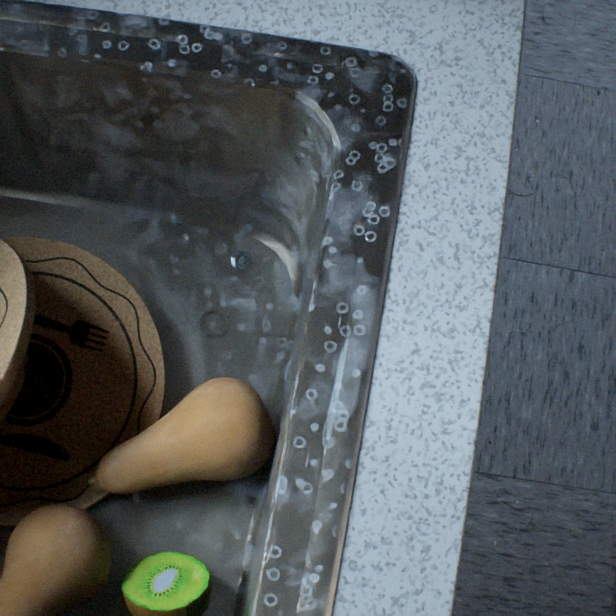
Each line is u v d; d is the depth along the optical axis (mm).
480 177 762
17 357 752
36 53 787
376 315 722
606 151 1828
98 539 785
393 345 718
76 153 882
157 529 844
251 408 811
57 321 870
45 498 837
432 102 782
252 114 809
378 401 705
